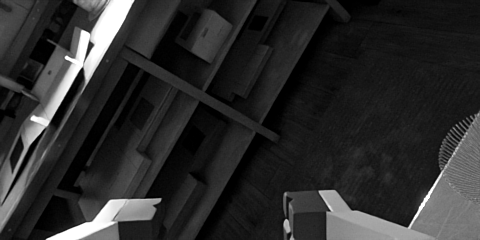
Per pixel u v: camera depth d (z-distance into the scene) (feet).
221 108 5.133
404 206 4.186
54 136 4.045
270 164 5.832
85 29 4.824
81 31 4.545
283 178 5.544
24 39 5.368
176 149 6.470
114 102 6.452
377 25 5.422
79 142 4.300
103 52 3.988
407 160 4.356
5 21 5.232
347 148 4.966
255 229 5.533
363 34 5.536
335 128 5.221
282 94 6.246
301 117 5.755
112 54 4.008
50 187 4.300
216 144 6.047
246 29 6.549
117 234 0.305
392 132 4.616
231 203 6.107
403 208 4.186
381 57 5.147
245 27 6.594
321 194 0.344
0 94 5.557
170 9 4.273
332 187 4.900
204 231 6.305
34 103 5.191
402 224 4.130
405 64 4.852
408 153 4.380
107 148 5.893
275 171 5.705
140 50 4.247
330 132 5.249
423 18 4.946
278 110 6.167
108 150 5.839
